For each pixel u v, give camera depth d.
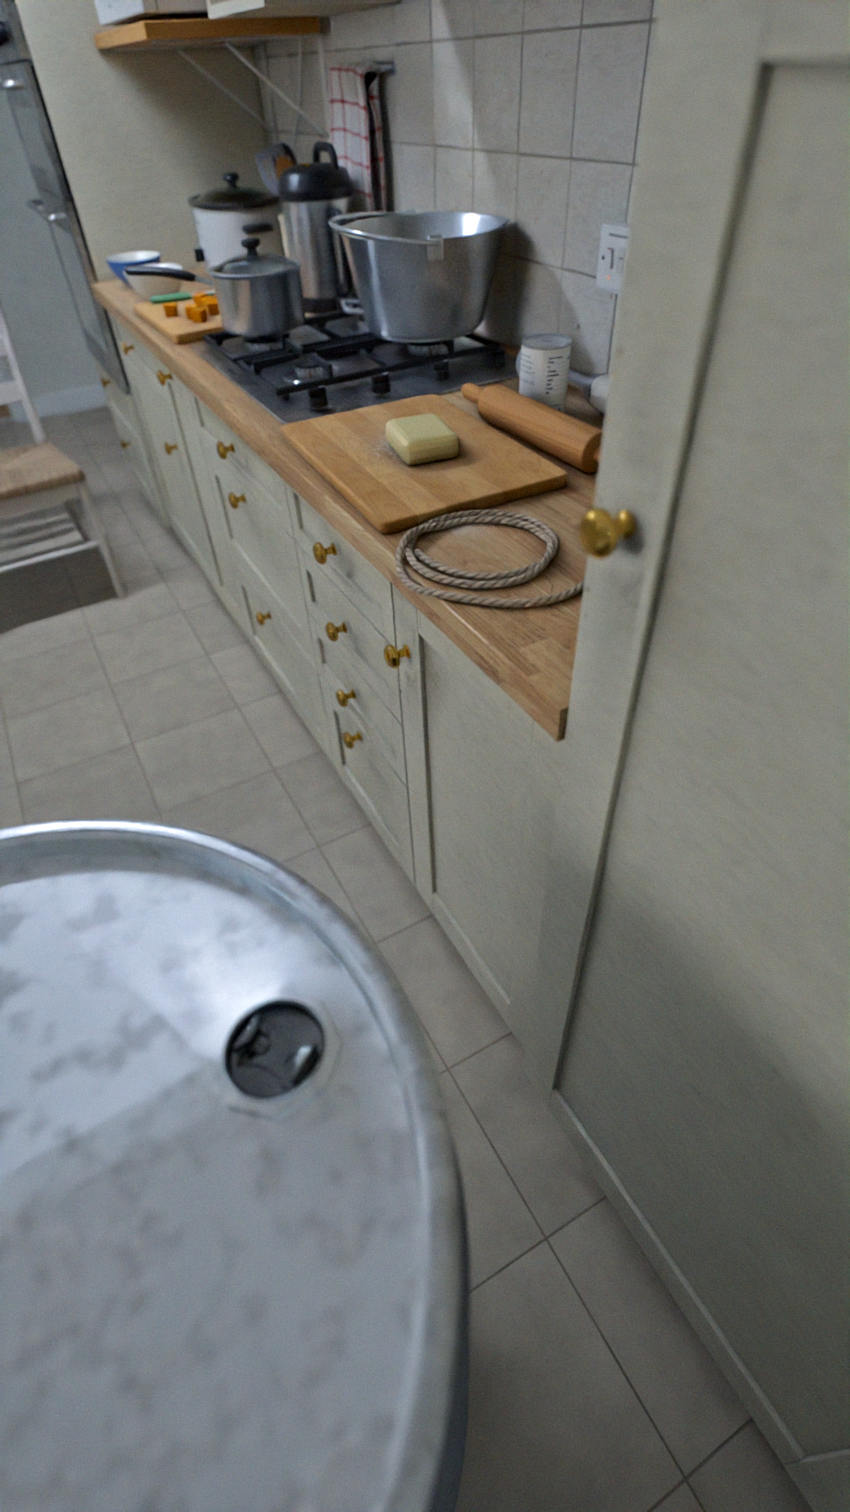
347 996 0.532
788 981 0.533
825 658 0.406
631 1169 0.939
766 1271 0.721
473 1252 1.126
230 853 0.600
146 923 0.585
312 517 1.190
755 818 0.501
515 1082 1.310
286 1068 0.497
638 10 0.988
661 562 0.486
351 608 1.158
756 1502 0.920
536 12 1.136
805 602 0.404
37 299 3.732
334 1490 0.347
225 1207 0.436
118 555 2.827
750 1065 0.615
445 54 1.348
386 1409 0.368
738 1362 0.850
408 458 1.003
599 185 1.149
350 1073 0.491
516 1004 1.147
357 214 1.388
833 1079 0.528
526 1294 1.085
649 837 0.625
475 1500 0.932
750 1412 0.864
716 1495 0.926
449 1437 0.396
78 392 4.047
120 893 0.608
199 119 2.027
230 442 1.487
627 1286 1.087
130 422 2.544
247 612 1.960
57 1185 0.449
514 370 1.347
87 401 4.093
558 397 1.140
